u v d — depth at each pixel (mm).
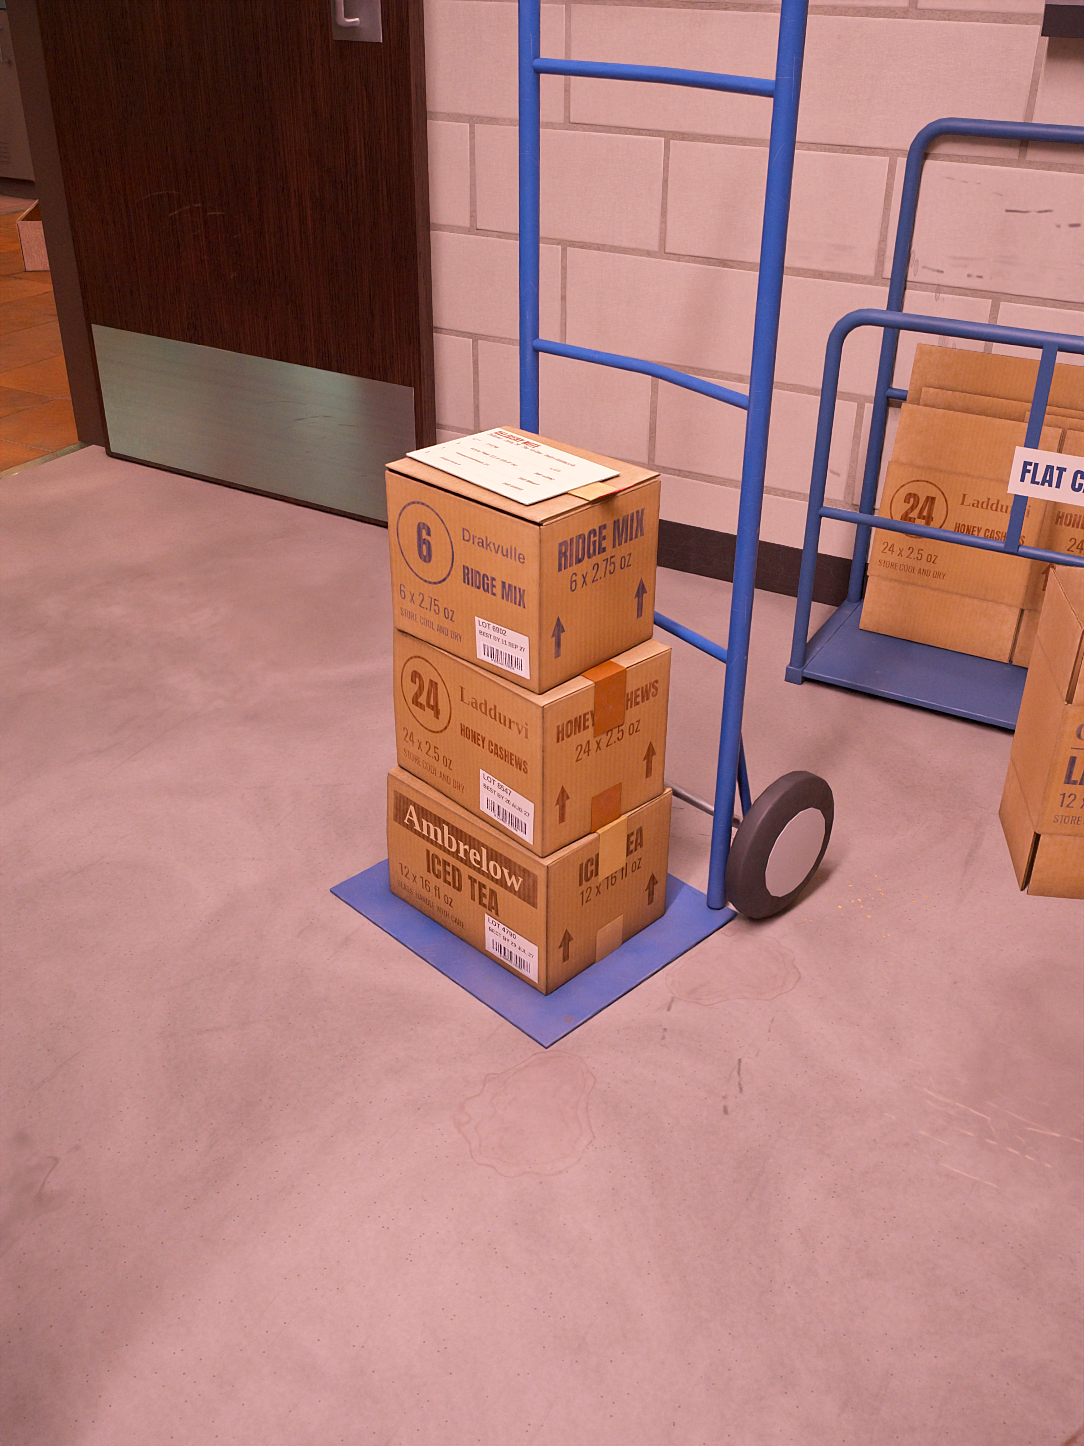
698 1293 1280
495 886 1615
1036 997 1643
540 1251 1319
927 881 1842
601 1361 1218
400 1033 1577
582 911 1611
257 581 2658
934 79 2113
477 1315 1257
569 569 1409
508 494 1398
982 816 1979
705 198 2372
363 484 2870
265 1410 1174
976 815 1981
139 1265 1300
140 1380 1197
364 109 2481
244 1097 1488
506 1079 1515
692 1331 1245
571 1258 1312
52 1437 1151
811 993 1644
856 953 1710
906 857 1889
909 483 2323
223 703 2240
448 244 2663
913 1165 1416
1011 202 2135
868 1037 1580
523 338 1641
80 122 2853
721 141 2317
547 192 2513
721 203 2362
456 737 1577
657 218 2431
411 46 2383
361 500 2892
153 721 2187
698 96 2302
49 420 3503
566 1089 1503
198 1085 1502
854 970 1682
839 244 2294
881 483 2441
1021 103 2069
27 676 2312
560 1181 1393
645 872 1684
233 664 2359
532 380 1666
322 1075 1517
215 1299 1268
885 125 2177
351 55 2447
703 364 2510
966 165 2144
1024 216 2135
